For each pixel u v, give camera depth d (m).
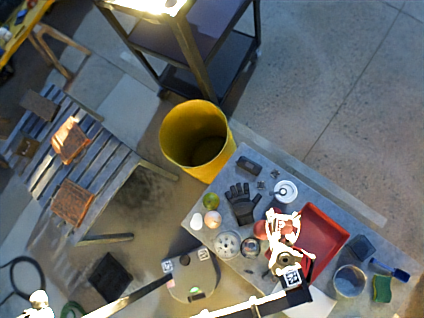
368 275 0.952
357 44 1.825
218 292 1.637
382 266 0.923
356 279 0.956
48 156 1.427
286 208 1.084
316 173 1.680
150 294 1.726
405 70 1.700
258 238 1.034
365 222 1.543
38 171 1.420
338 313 0.944
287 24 1.991
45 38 2.612
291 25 1.981
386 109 1.672
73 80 2.345
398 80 1.696
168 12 0.917
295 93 1.841
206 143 1.879
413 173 1.540
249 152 1.176
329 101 1.773
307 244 1.027
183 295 1.526
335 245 1.002
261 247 1.069
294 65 1.894
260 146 1.805
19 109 2.434
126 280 1.783
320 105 1.780
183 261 1.560
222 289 1.636
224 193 1.146
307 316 0.963
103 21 2.454
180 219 1.806
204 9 1.370
